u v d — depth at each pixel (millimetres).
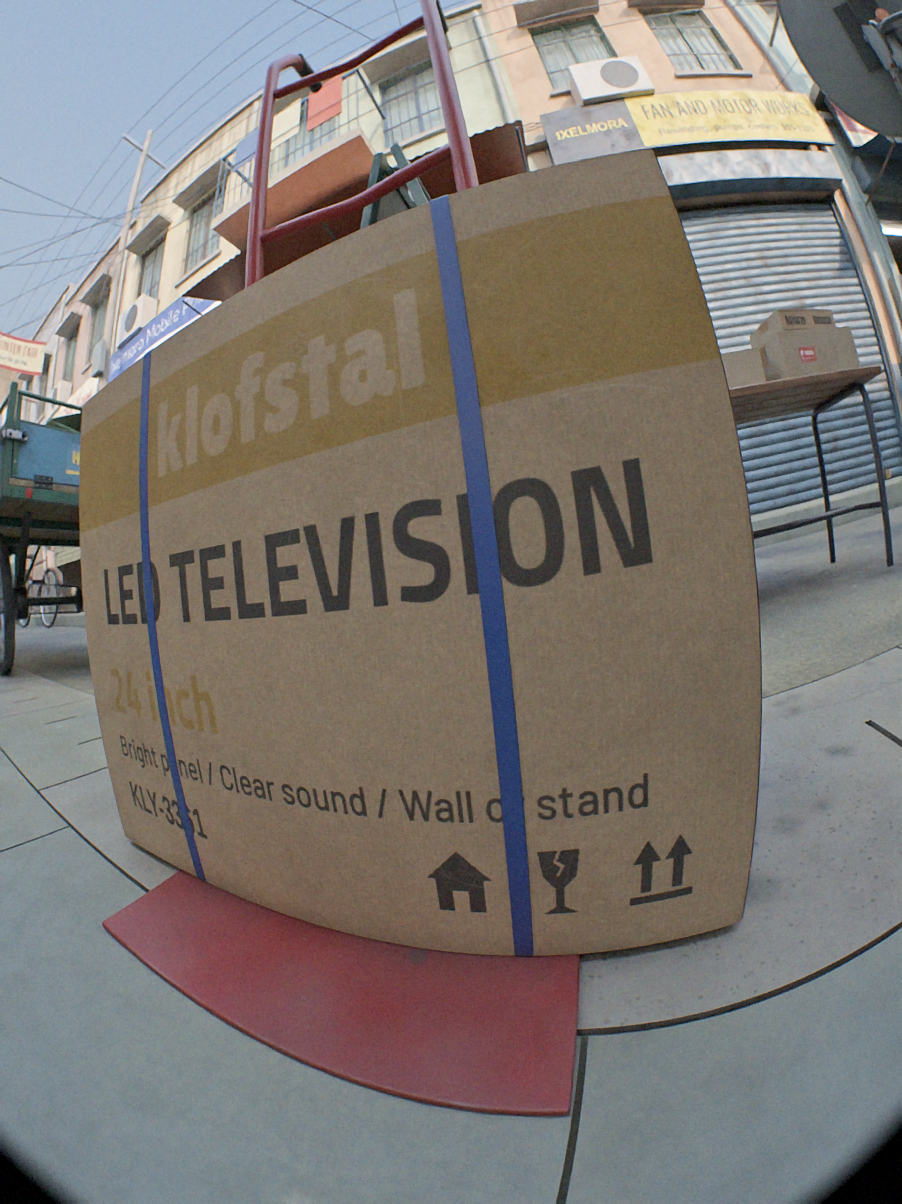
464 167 388
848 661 395
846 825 169
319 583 238
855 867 131
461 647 212
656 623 184
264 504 254
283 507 249
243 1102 88
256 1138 69
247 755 250
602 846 182
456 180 395
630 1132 64
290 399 252
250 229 473
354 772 226
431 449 223
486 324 217
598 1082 97
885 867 111
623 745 184
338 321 245
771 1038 73
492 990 167
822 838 175
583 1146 65
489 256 219
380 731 222
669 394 188
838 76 534
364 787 224
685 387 185
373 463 232
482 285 219
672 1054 96
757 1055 69
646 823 177
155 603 285
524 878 192
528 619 203
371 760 223
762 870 184
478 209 222
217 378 274
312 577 240
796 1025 69
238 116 5137
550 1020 138
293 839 237
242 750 252
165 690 278
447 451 220
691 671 177
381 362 234
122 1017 111
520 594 205
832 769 234
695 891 163
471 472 215
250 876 248
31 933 132
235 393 267
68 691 923
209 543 267
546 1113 86
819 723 310
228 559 261
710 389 181
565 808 190
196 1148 51
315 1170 60
